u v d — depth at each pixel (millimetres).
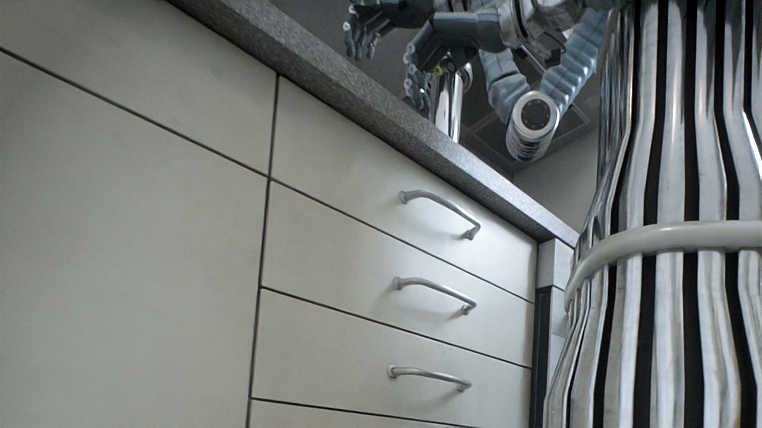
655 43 555
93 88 447
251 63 555
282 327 581
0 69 402
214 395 524
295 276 593
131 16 469
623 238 517
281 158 581
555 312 946
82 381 441
